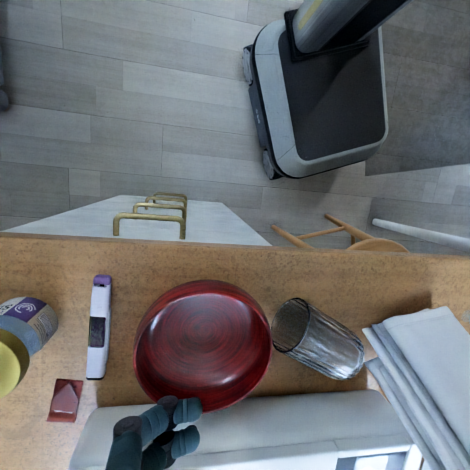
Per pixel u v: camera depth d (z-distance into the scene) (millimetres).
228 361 305
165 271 285
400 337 312
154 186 968
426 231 898
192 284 249
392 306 351
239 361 304
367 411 325
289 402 326
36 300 255
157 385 272
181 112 927
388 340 329
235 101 949
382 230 1181
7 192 890
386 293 344
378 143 820
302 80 736
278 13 909
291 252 307
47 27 808
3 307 235
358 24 605
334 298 331
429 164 1146
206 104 935
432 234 871
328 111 769
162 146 942
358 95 773
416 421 280
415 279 347
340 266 322
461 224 1250
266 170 994
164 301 238
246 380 287
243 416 301
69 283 270
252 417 301
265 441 277
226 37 898
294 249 315
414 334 311
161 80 893
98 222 427
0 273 257
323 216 1114
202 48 893
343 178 1090
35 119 856
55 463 316
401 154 1112
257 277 306
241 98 951
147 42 861
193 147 961
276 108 768
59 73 839
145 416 129
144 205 478
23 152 871
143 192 966
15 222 915
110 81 868
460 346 304
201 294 236
